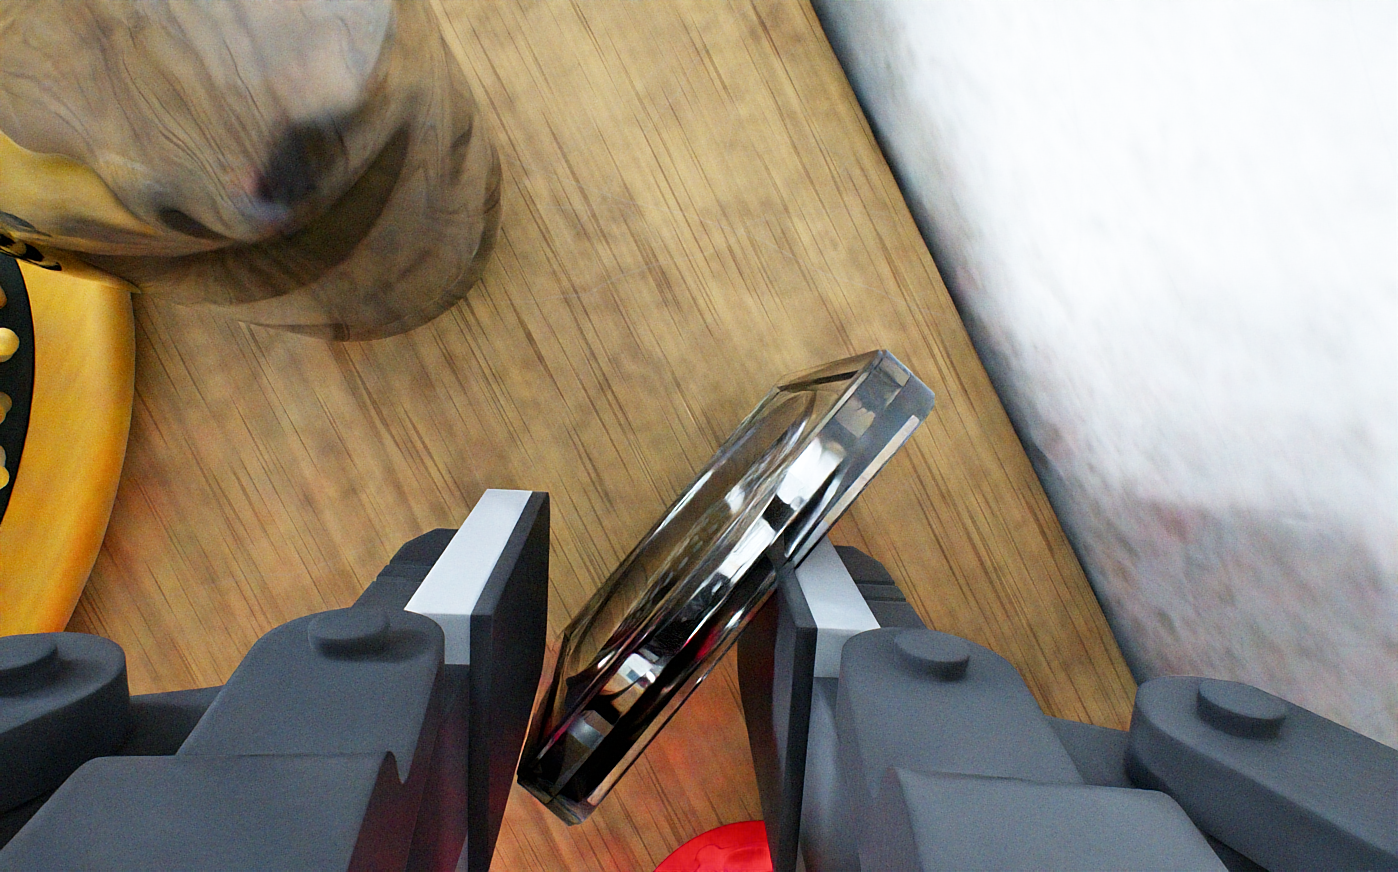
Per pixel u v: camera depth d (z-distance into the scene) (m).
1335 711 0.096
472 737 0.069
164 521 0.122
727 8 0.127
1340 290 0.069
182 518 0.122
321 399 0.123
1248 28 0.066
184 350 0.121
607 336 0.126
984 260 0.123
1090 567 0.139
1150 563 0.120
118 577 0.121
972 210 0.119
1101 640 0.134
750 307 0.128
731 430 0.128
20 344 0.109
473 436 0.125
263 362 0.122
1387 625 0.082
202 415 0.122
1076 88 0.088
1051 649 0.133
